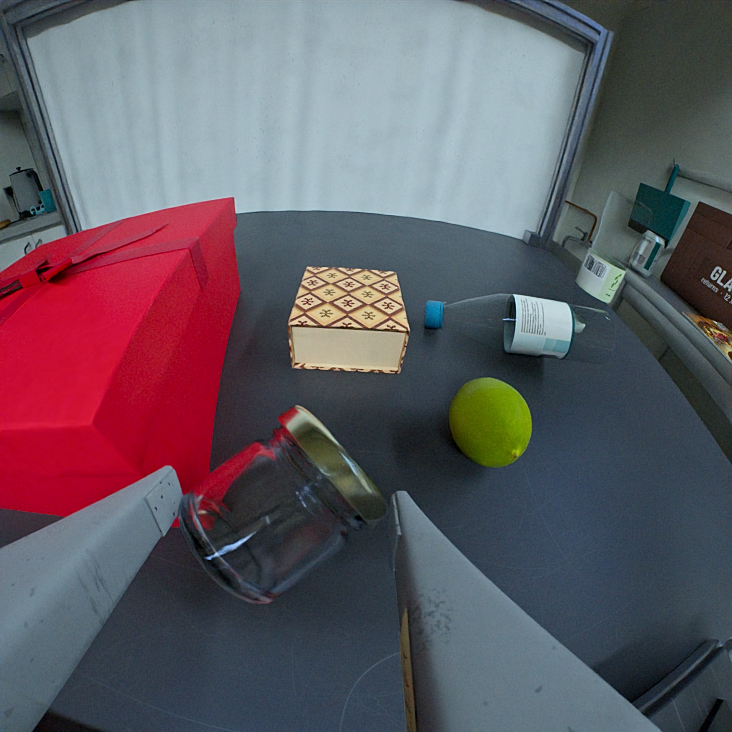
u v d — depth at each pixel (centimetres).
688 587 11.2
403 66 40.3
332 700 8.9
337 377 26.4
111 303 10.9
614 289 29.8
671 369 72.8
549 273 55.1
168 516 7.9
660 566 13.2
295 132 51.3
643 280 45.5
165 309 12.6
